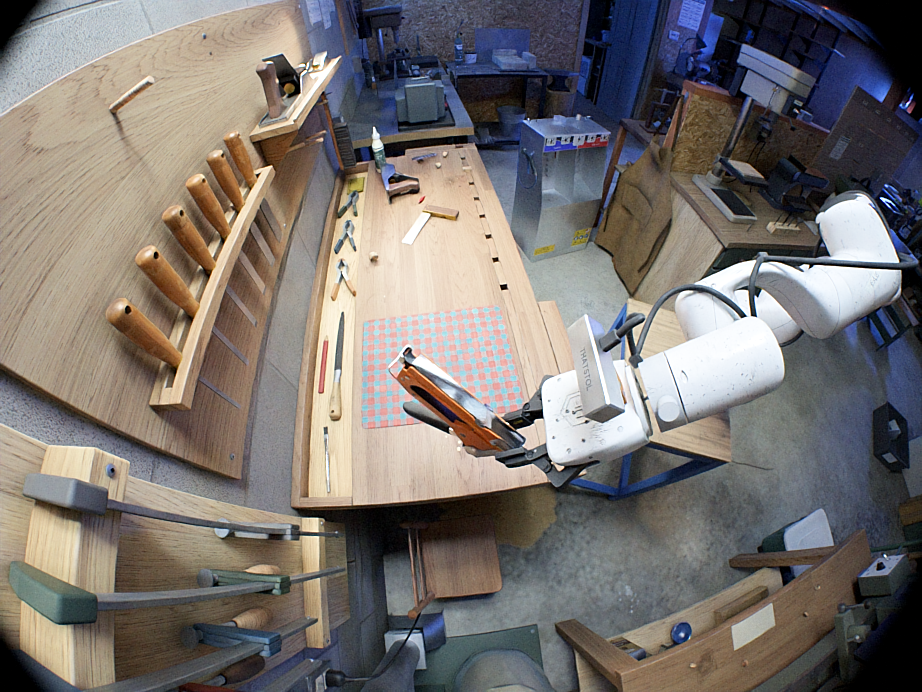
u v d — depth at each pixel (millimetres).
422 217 1026
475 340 777
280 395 649
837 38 1531
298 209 832
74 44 138
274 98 510
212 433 387
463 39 2354
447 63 2482
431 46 2393
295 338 763
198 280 374
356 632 752
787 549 875
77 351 194
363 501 597
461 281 880
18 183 121
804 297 239
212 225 397
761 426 1388
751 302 252
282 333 694
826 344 1615
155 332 265
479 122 3097
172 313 334
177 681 126
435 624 1003
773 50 2614
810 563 633
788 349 1626
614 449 278
